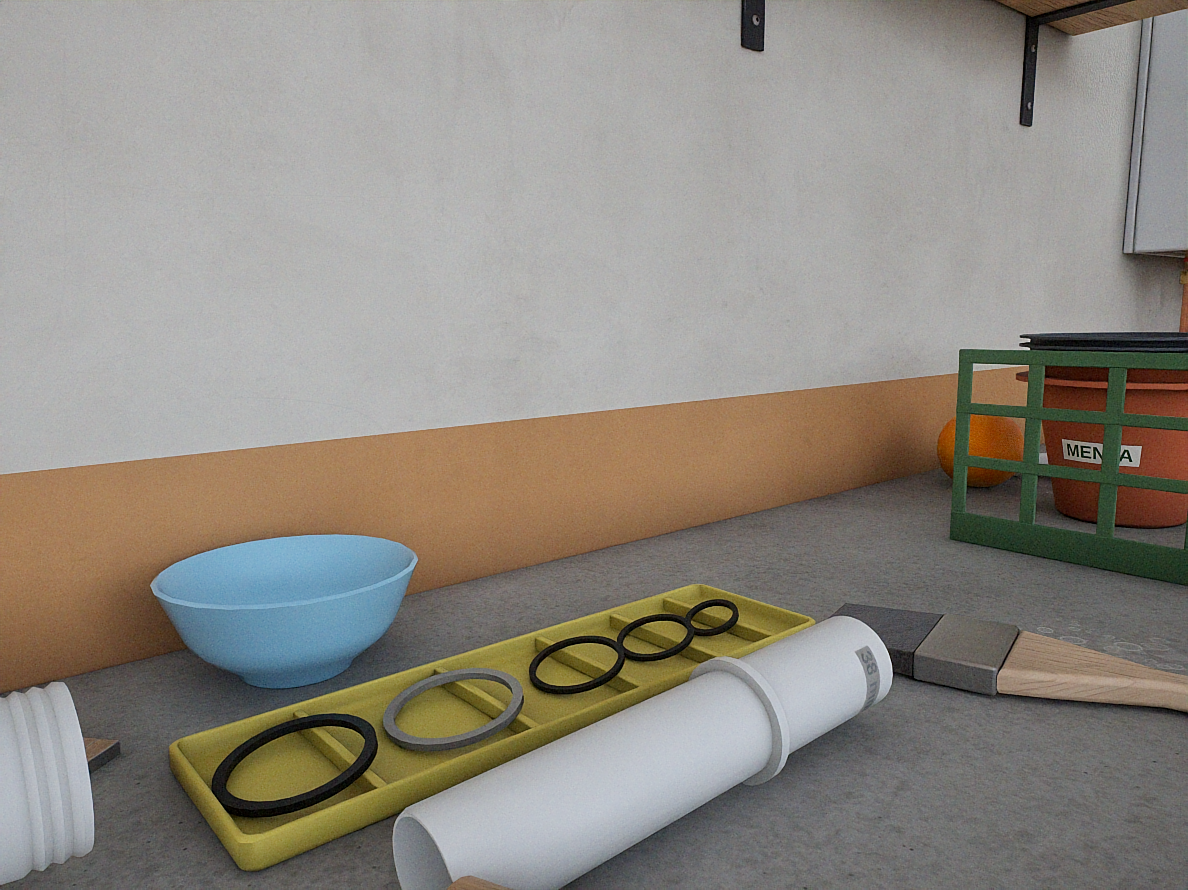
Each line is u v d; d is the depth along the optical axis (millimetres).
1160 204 1150
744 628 441
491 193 539
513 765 254
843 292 788
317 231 471
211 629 364
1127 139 1159
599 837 249
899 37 800
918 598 510
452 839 226
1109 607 491
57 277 397
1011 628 419
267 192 452
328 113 468
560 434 595
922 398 897
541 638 427
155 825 292
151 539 434
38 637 408
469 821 231
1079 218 1091
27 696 210
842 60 749
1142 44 1147
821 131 742
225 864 270
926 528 673
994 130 930
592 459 616
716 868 265
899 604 500
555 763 255
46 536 405
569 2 561
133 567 431
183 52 420
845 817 291
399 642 452
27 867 199
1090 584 532
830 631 343
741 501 727
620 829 254
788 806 297
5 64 376
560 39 559
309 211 467
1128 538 637
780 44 696
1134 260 1222
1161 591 518
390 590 393
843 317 792
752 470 732
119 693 395
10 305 387
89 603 420
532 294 567
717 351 688
